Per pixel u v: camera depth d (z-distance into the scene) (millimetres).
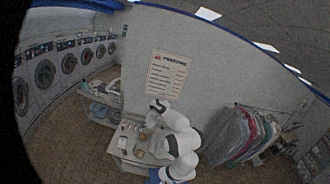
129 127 1066
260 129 942
